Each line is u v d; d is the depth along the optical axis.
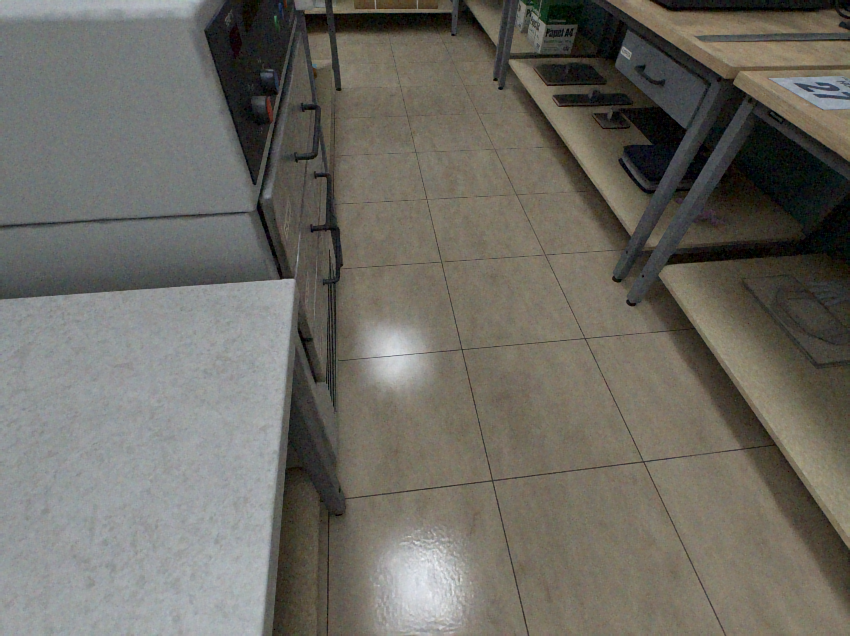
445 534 1.050
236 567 0.307
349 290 1.590
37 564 0.304
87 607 0.289
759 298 1.338
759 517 1.094
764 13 1.338
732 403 1.313
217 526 0.324
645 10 1.318
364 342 1.433
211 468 0.353
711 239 1.561
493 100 2.735
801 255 1.514
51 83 0.358
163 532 0.320
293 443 0.700
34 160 0.406
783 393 1.133
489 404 1.291
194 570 0.305
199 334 0.444
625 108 2.287
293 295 0.486
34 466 0.350
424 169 2.163
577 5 2.615
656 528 1.071
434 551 1.025
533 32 2.874
